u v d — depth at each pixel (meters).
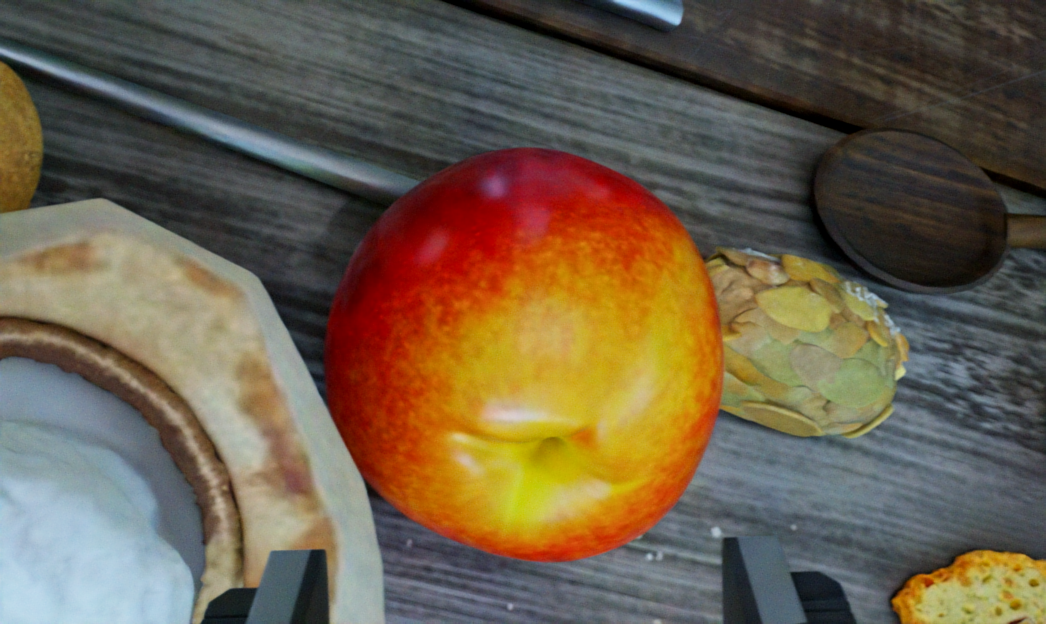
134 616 0.336
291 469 0.364
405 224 0.424
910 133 0.529
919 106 0.547
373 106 0.488
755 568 0.285
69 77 0.448
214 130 0.458
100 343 0.358
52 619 0.328
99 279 0.360
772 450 0.505
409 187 0.473
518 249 0.411
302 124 0.480
